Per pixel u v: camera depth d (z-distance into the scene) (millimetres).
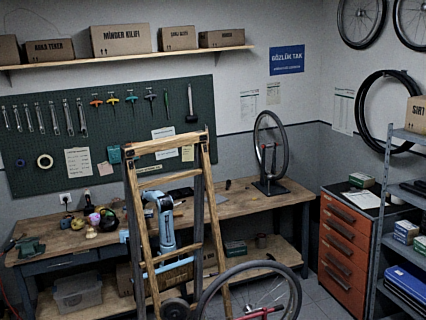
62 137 2999
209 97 3282
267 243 3772
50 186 3087
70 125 2947
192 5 3025
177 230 2923
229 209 3035
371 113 3031
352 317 3024
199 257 2492
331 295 3278
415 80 2578
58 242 2723
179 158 3369
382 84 2867
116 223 2793
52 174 3062
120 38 2703
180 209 3095
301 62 3478
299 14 3334
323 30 3431
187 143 2007
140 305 2420
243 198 3212
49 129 2949
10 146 2898
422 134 2140
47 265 2662
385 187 2389
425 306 2275
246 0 3148
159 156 3303
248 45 3002
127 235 2310
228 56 3247
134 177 1899
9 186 3009
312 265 3597
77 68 2900
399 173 2858
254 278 3328
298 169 3842
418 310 2320
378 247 2549
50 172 3052
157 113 3181
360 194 2888
